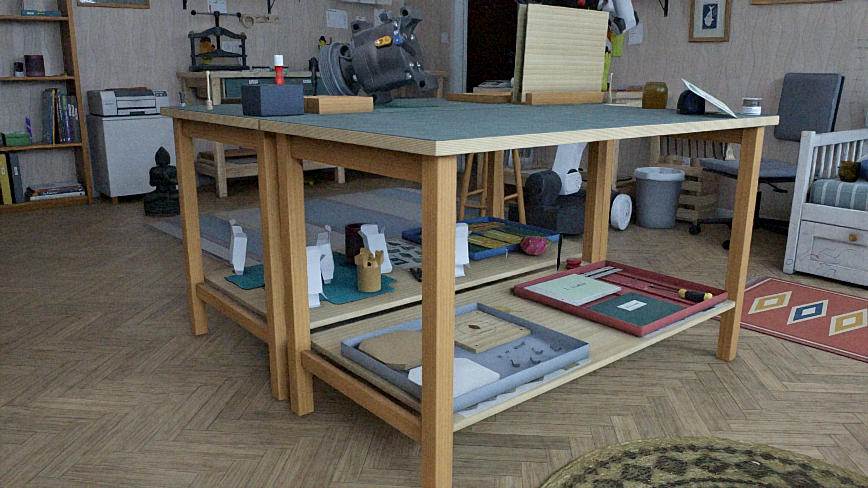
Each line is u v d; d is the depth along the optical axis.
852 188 2.792
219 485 1.451
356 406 1.805
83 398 1.827
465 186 3.447
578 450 1.599
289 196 1.604
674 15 4.149
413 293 2.100
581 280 2.158
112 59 4.651
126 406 1.787
